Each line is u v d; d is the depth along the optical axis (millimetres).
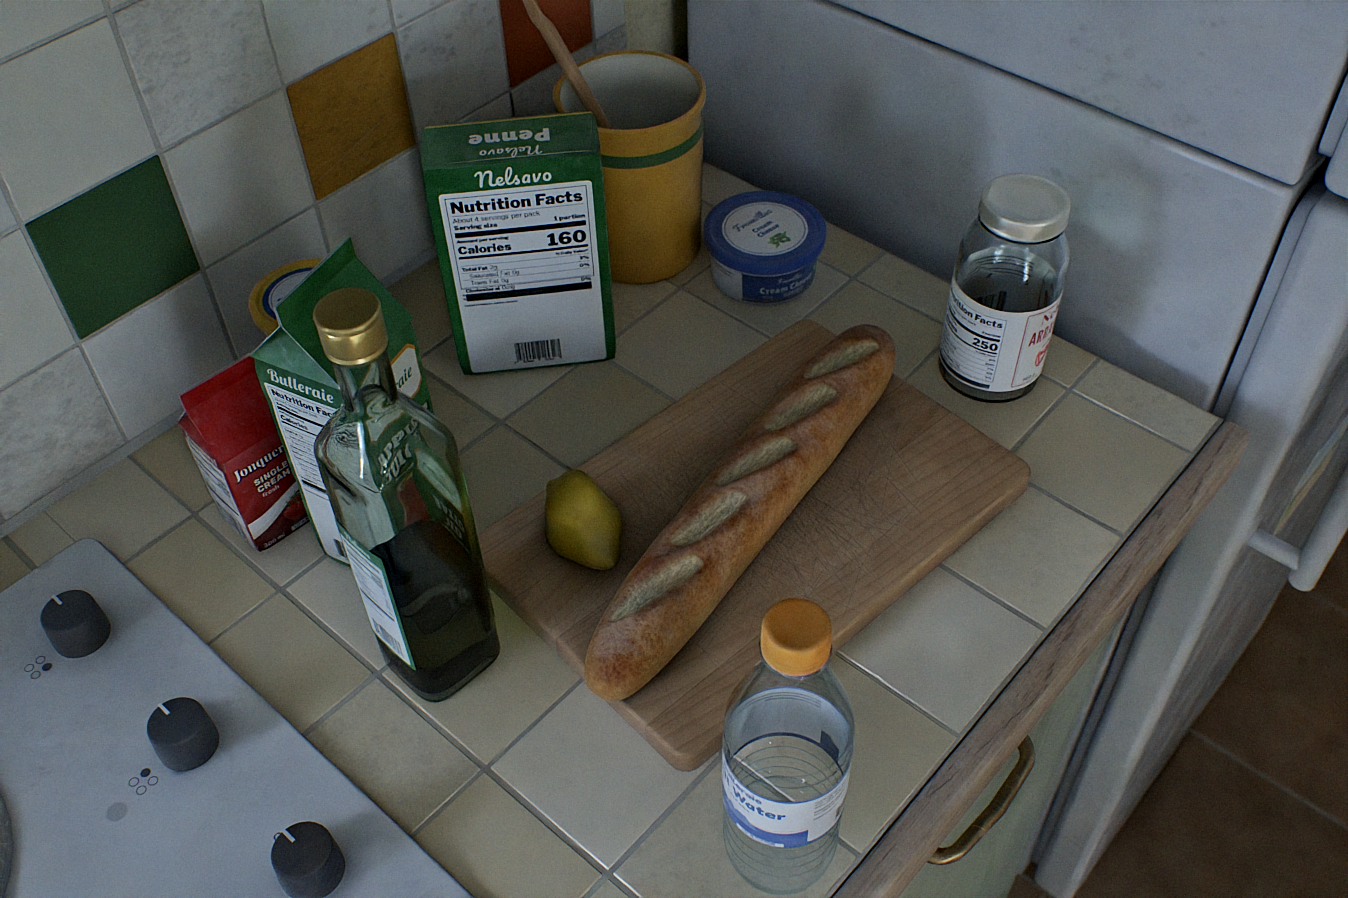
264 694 803
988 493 874
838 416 874
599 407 966
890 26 1004
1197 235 918
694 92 997
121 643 824
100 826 738
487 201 876
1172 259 944
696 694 773
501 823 741
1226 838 1682
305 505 835
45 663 815
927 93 1010
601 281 940
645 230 1014
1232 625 1412
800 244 1016
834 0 1020
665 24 1194
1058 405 957
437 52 989
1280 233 885
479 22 1007
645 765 765
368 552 694
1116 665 1272
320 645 827
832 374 886
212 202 898
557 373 992
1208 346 966
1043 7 897
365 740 780
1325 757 1757
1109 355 1037
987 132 992
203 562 875
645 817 742
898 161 1071
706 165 1170
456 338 962
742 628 805
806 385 880
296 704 798
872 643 819
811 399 879
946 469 890
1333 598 1935
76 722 785
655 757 768
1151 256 955
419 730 784
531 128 882
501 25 1029
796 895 709
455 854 729
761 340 1012
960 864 1154
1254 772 1746
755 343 1010
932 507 867
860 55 1034
